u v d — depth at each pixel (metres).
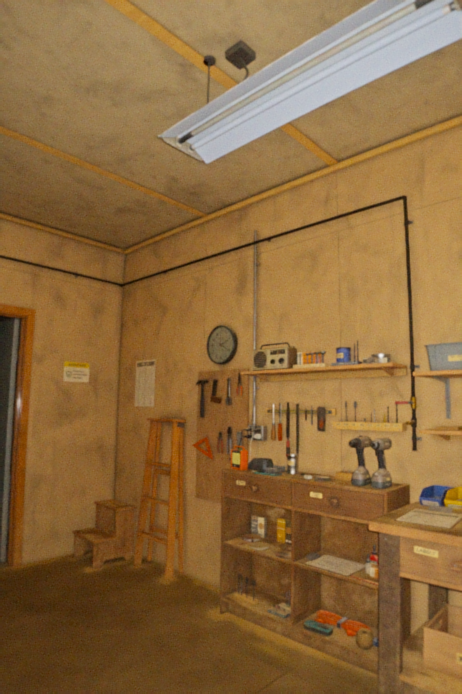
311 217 2.956
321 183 2.926
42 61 1.979
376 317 2.569
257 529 2.952
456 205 2.310
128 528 3.753
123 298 4.441
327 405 2.734
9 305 3.618
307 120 2.414
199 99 2.256
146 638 2.443
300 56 1.497
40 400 3.767
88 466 4.046
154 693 1.944
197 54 1.935
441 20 1.323
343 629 2.359
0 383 3.895
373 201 2.651
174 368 3.780
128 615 2.719
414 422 2.301
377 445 2.228
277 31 1.815
